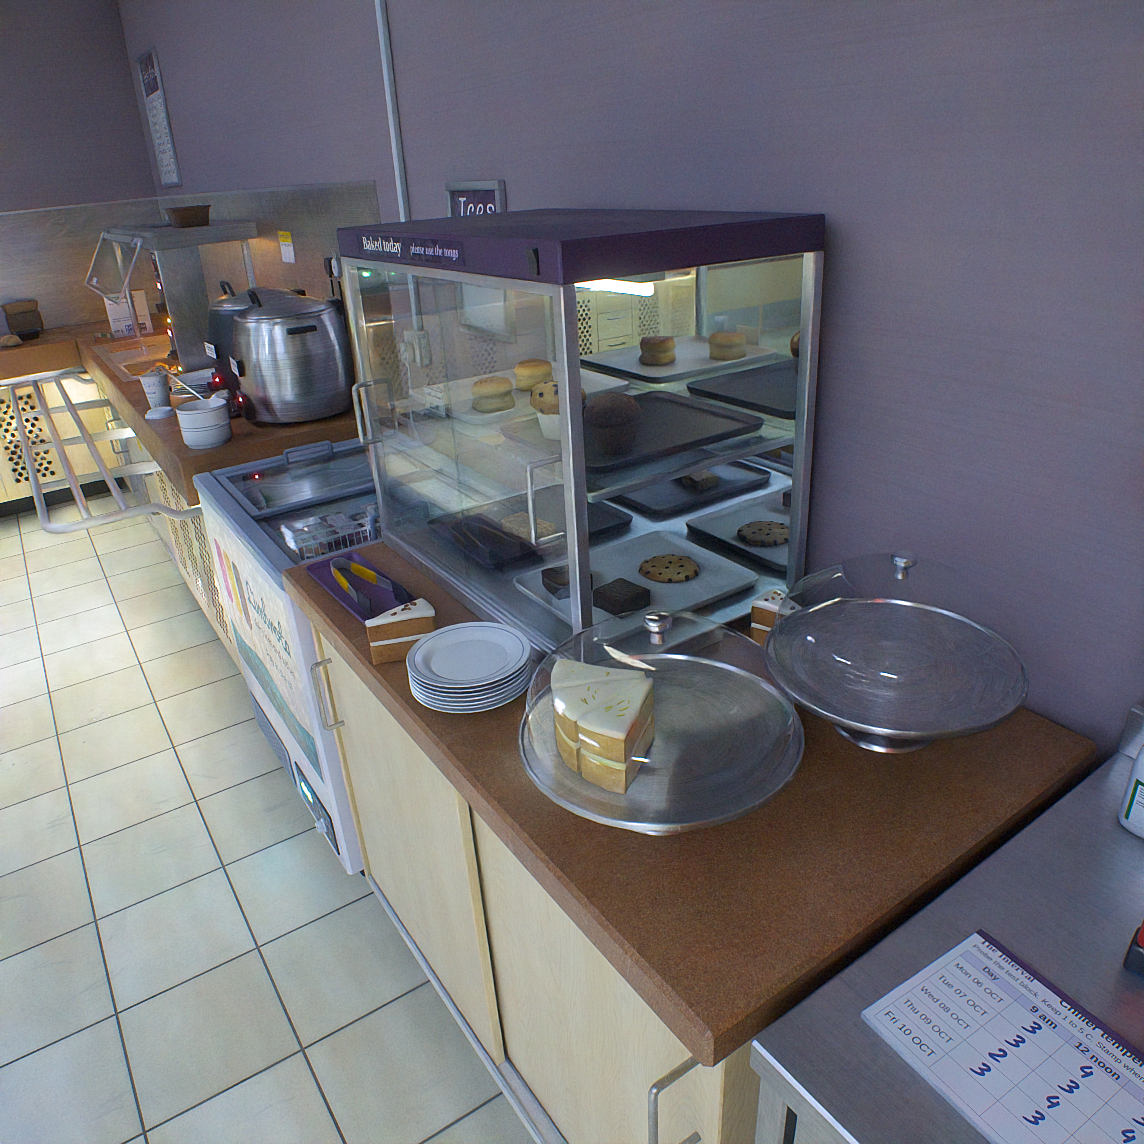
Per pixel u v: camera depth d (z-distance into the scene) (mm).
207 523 2172
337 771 1791
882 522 1185
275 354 2307
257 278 3450
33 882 2038
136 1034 1650
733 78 1175
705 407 1312
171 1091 1538
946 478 1080
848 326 1139
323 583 1470
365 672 1238
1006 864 805
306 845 2125
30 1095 1532
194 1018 1681
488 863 1223
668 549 1452
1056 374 924
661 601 1285
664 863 850
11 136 4276
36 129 4328
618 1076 1041
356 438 2366
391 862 1644
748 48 1138
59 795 2340
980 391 1006
